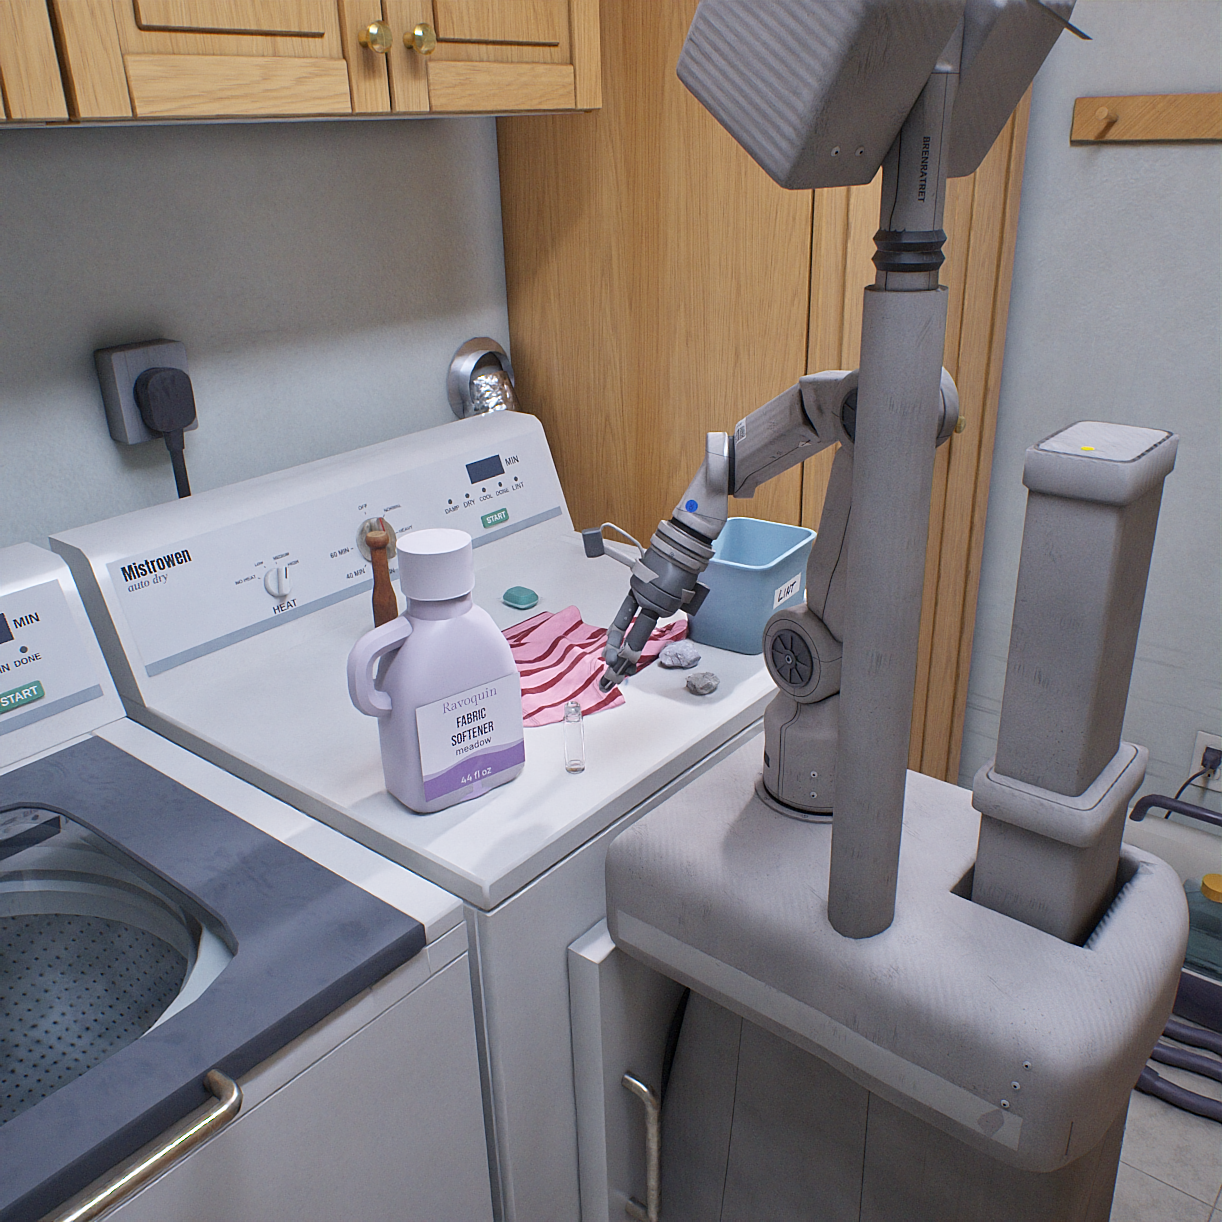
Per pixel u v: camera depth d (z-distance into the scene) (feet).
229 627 4.503
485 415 5.876
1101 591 2.592
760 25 2.093
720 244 5.365
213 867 3.260
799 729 3.309
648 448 6.050
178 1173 2.579
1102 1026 2.664
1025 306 6.996
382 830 3.465
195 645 4.396
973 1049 2.698
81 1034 4.138
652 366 5.855
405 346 5.872
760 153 2.175
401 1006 3.040
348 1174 3.033
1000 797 2.868
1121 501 2.488
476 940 3.319
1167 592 7.016
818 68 2.013
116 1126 2.420
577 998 3.630
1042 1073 2.607
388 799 3.611
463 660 3.410
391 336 5.787
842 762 2.759
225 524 4.533
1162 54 6.107
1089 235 6.632
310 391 5.487
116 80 3.402
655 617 3.492
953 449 6.737
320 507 4.852
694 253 5.472
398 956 2.964
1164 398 6.664
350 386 5.663
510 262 6.238
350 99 4.046
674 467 5.980
